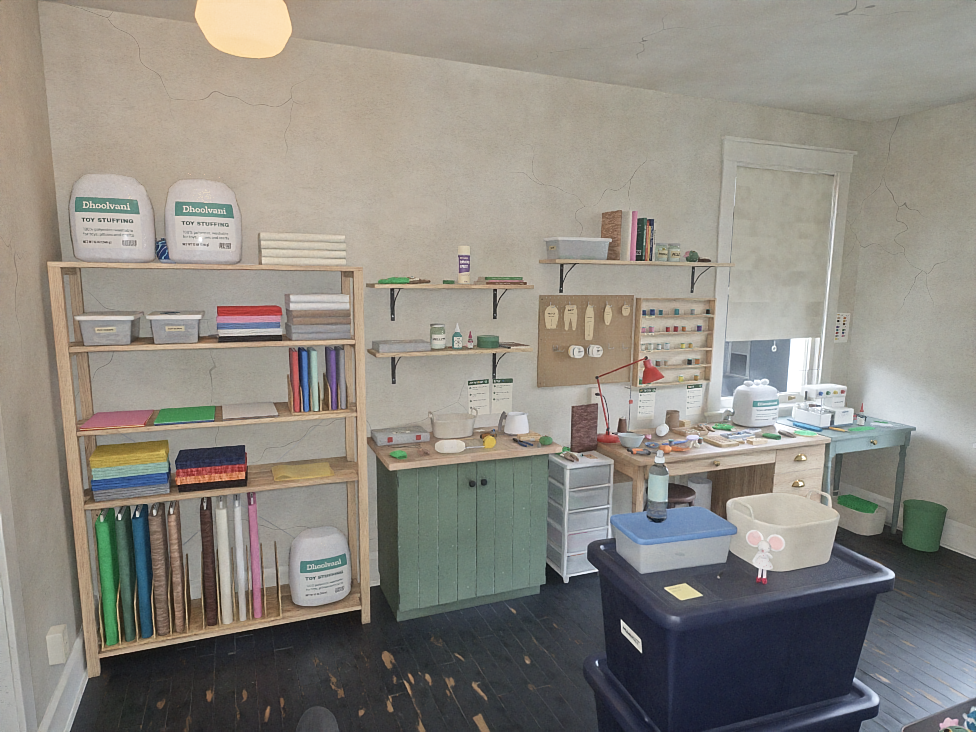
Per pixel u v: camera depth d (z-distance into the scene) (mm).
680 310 4068
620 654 2012
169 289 2947
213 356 3063
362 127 3165
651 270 3946
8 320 2063
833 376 4698
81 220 2498
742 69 3368
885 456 4504
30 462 2203
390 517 3165
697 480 4162
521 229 3573
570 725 2448
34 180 2430
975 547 3965
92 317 2512
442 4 2603
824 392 4167
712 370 4229
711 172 4007
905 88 3667
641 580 1869
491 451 3137
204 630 2872
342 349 2968
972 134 3877
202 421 2728
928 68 3318
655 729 1842
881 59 3191
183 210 2607
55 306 2453
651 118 3784
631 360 3991
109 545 2697
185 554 3151
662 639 1735
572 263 3561
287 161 3057
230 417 2773
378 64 3149
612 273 3843
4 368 2003
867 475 4641
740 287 4235
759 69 3364
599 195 3729
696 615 1659
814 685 1938
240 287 3062
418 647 2949
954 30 2811
